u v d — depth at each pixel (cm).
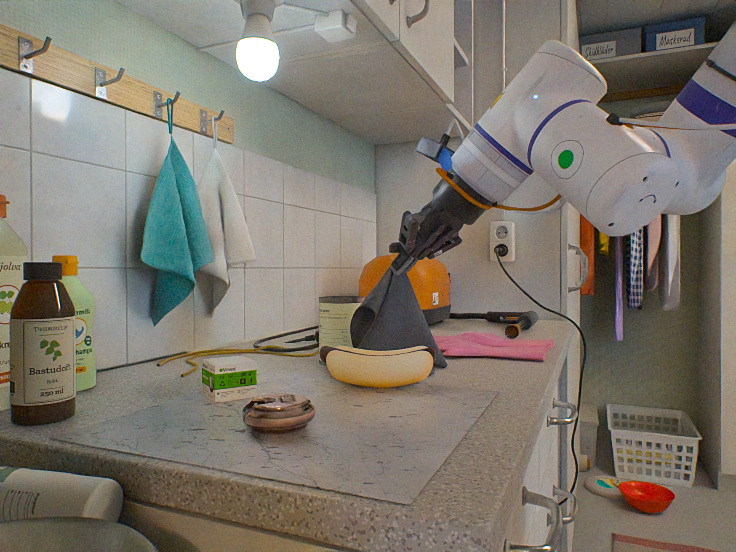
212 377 59.5
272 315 119.2
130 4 81.9
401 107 134.6
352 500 34.5
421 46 107.6
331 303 82.0
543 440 83.5
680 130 62.1
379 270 132.3
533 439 51.9
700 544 201.5
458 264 165.0
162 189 83.3
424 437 46.9
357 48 98.5
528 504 65.1
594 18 265.3
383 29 91.2
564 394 153.1
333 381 70.3
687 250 299.6
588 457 289.5
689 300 299.4
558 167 59.8
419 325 78.1
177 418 53.0
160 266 82.3
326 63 105.6
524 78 65.3
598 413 318.5
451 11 129.7
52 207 71.0
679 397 301.7
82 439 46.5
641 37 287.3
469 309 163.7
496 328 133.2
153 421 52.0
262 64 74.7
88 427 50.1
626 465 263.4
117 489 40.8
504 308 159.5
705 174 63.1
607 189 54.5
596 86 63.0
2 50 64.4
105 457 42.7
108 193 79.1
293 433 48.1
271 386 67.4
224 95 105.2
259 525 36.8
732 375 242.5
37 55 66.1
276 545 36.2
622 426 313.4
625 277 312.2
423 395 62.4
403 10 97.5
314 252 136.9
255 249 113.2
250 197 111.6
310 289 135.0
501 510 34.4
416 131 158.2
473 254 163.1
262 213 115.6
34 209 68.7
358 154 164.4
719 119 59.3
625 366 312.5
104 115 78.5
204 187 94.8
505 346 98.7
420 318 78.6
